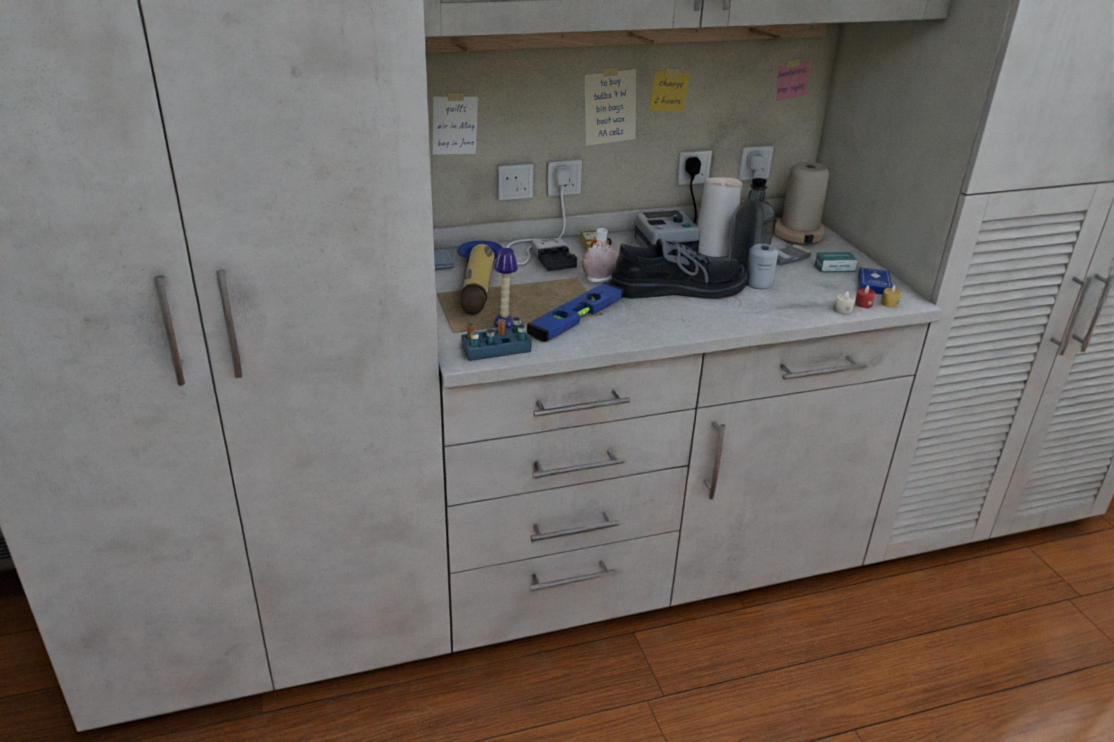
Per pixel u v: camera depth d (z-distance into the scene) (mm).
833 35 2223
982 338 2125
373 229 1554
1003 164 1876
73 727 2037
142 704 1945
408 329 1671
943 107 1917
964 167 1881
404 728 2060
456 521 1939
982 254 1998
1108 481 2558
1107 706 2165
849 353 2021
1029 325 2147
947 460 2319
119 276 1470
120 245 1445
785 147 2344
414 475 1845
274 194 1475
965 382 2191
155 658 1892
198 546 1781
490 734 2053
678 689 2172
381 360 1688
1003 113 1811
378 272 1597
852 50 2186
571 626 2215
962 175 1889
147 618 1833
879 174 2149
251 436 1690
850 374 2055
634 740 2050
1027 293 2093
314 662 2028
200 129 1392
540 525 2015
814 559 2355
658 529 2130
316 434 1728
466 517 1941
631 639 2298
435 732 2053
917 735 2082
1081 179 1959
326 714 2085
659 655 2257
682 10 1701
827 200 2367
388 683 2163
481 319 1894
